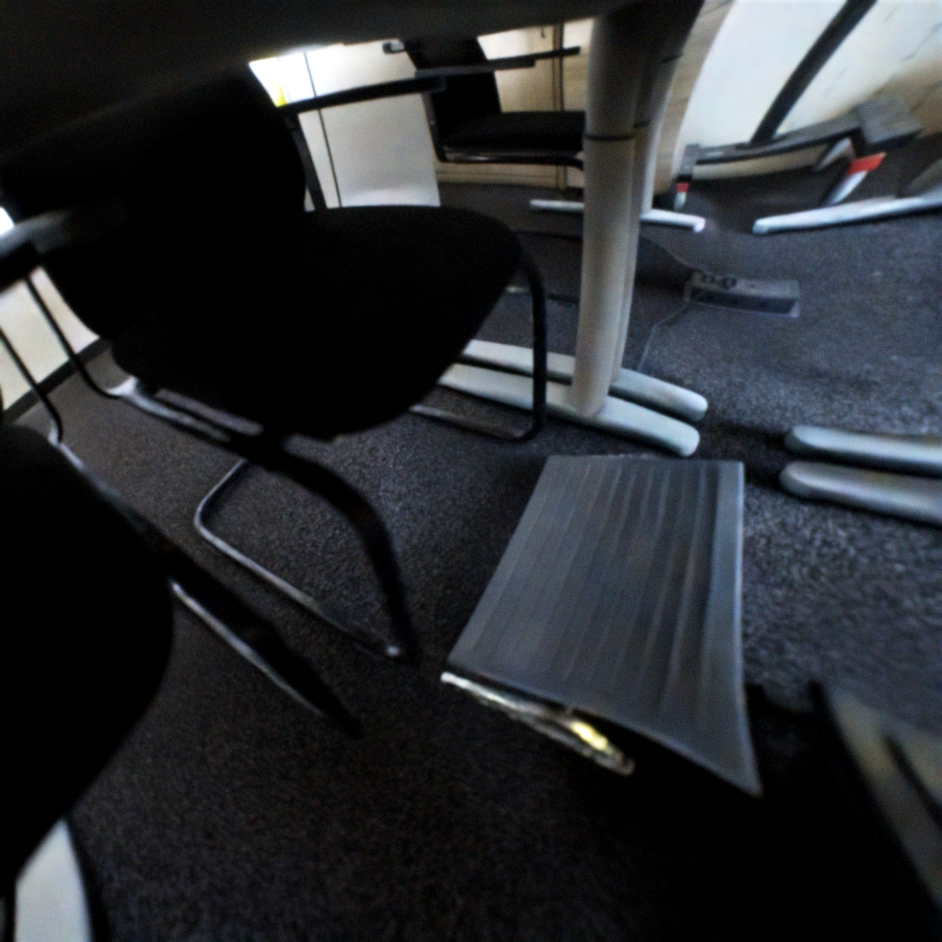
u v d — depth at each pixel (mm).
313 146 1300
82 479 350
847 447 562
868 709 332
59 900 416
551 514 630
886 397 650
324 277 479
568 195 1736
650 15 381
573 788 405
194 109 583
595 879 358
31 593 253
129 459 1110
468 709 514
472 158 1017
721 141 1507
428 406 969
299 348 384
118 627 238
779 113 1273
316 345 382
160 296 592
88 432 1263
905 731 325
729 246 1141
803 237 1075
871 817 301
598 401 743
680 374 821
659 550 475
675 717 335
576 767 418
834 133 1205
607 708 373
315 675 346
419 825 421
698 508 478
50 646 225
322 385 352
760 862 354
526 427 849
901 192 1010
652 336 929
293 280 494
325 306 429
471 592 640
